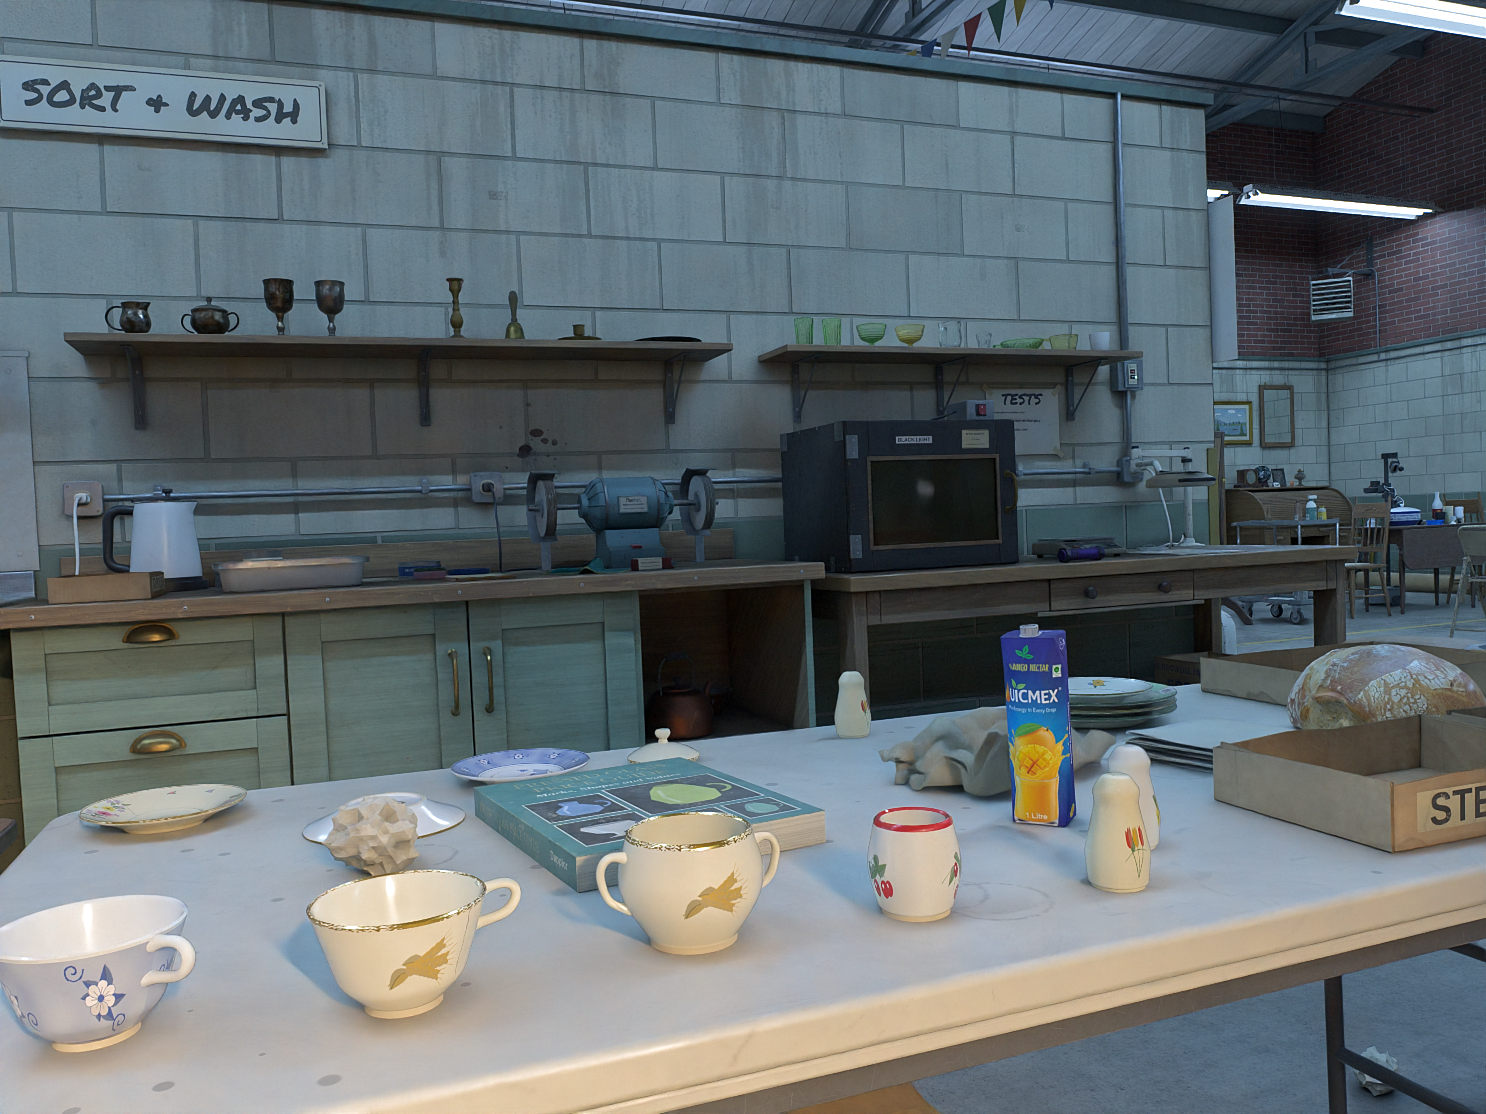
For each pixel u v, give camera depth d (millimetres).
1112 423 3818
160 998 610
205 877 889
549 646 2554
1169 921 709
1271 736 1008
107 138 2744
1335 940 745
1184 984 699
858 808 1021
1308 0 10758
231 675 2321
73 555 2737
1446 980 2301
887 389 3512
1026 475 3700
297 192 2900
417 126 3001
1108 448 3814
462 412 3058
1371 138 12275
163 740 2252
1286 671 1426
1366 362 12469
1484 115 11084
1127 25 10778
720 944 695
